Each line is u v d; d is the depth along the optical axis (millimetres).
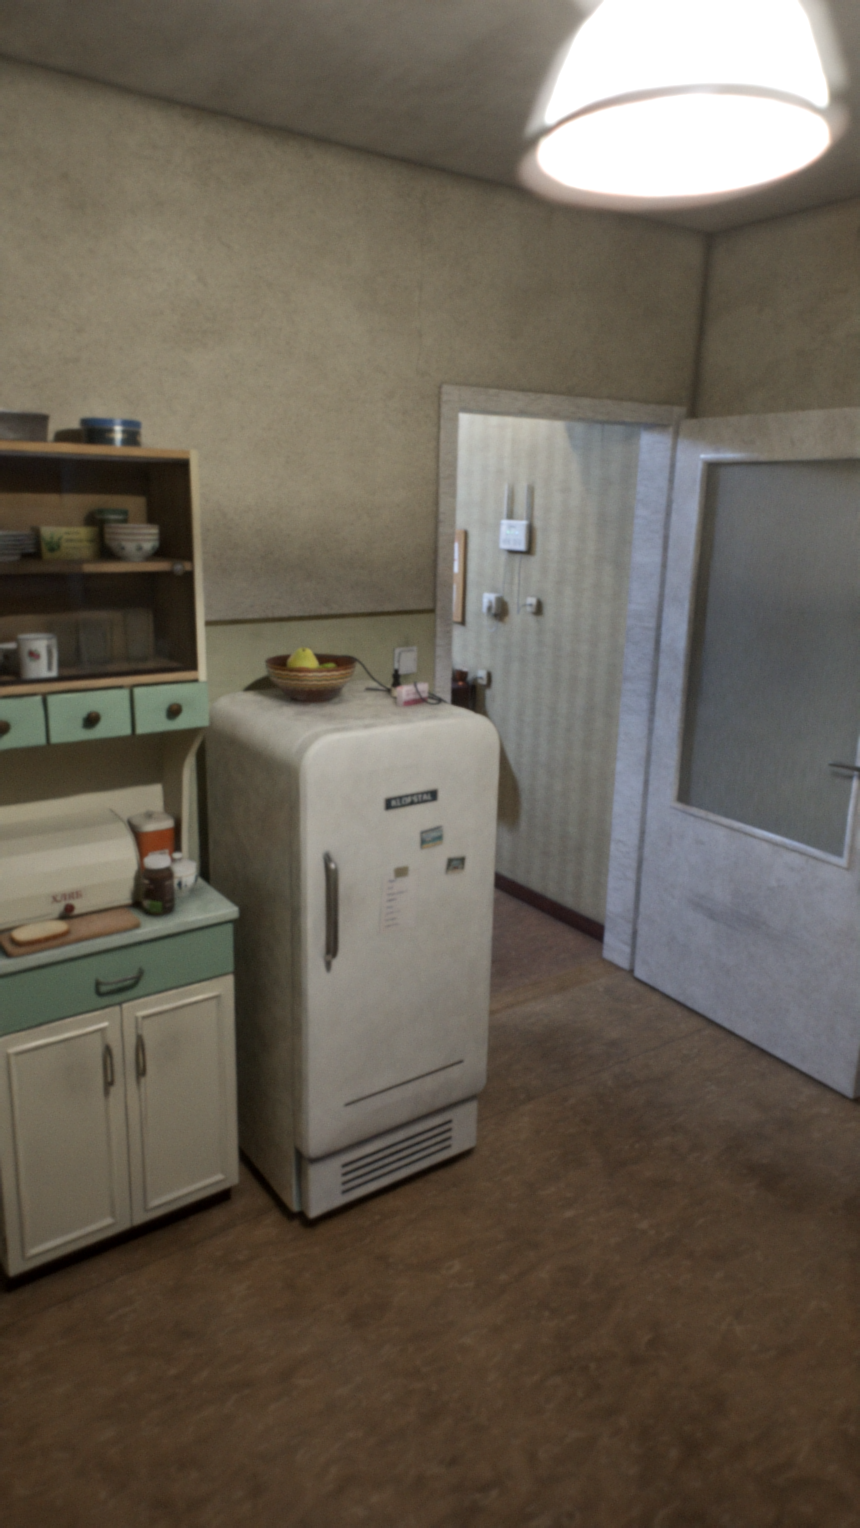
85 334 2296
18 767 2386
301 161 2496
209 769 2596
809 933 3153
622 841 3843
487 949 2596
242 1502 1853
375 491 2812
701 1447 1977
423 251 2738
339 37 1954
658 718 3580
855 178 2744
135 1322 2233
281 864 2312
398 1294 2318
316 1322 2238
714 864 3444
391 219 2664
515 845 4564
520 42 1958
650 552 3549
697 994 3584
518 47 1979
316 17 1877
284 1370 2118
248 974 2554
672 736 3534
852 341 2970
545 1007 3613
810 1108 3060
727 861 3394
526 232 2914
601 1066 3249
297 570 2726
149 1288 2325
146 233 2326
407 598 2951
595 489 3878
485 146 2525
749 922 3347
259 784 2355
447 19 1872
